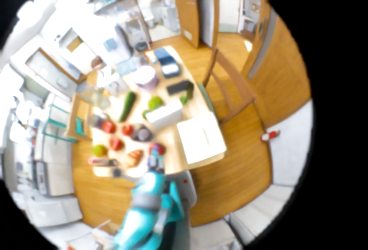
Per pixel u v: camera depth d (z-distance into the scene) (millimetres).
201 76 1275
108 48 1446
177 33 2028
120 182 1017
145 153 412
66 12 658
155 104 426
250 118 818
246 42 1277
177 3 1043
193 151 290
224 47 1390
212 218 505
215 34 1099
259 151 620
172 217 346
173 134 410
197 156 279
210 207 597
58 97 1417
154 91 531
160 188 143
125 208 842
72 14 794
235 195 542
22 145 570
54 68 1670
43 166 742
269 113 560
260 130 702
